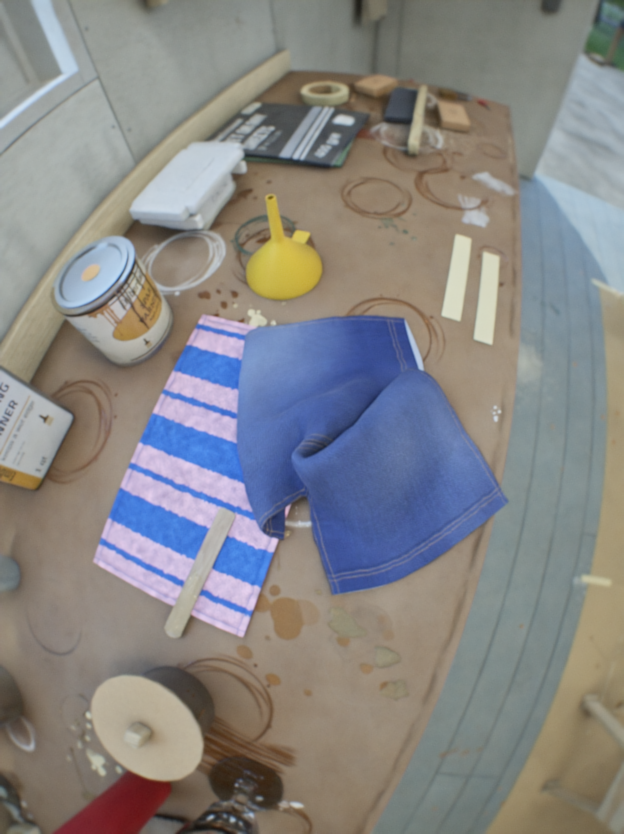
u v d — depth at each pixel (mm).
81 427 401
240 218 512
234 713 282
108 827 137
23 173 311
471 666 994
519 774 789
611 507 1146
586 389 1332
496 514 1183
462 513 344
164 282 473
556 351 1402
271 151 556
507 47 1140
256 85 673
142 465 376
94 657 301
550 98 1301
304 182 539
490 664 989
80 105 334
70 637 308
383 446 316
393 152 569
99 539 351
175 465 375
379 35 1328
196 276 473
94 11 245
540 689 927
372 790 241
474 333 420
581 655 951
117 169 465
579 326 1446
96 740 260
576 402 1314
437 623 309
